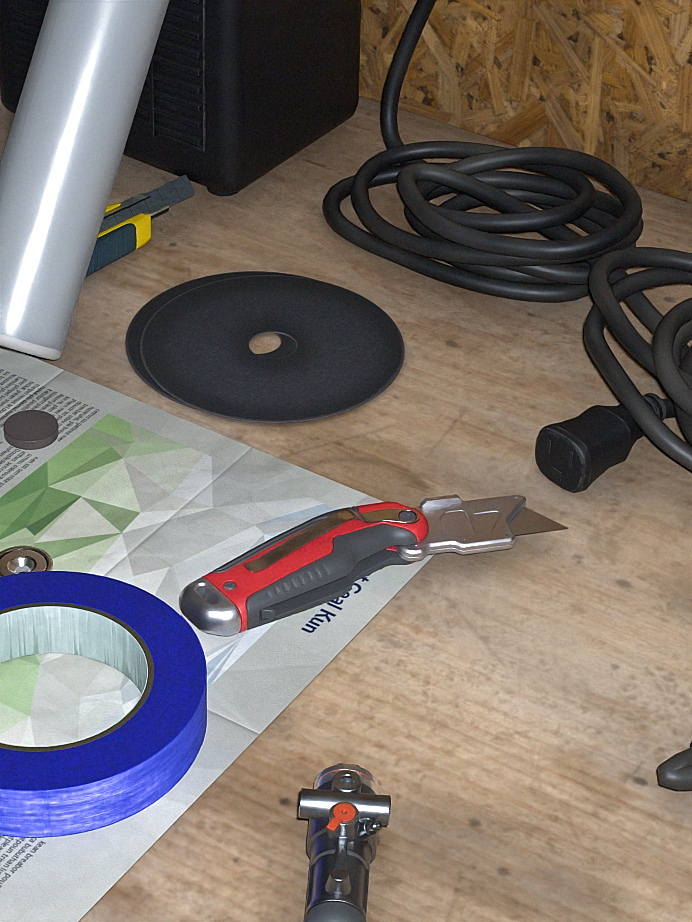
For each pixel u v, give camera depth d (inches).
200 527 35.88
